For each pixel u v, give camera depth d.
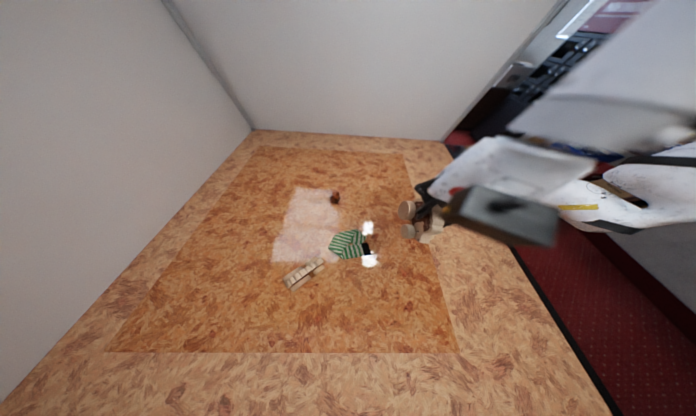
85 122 0.329
